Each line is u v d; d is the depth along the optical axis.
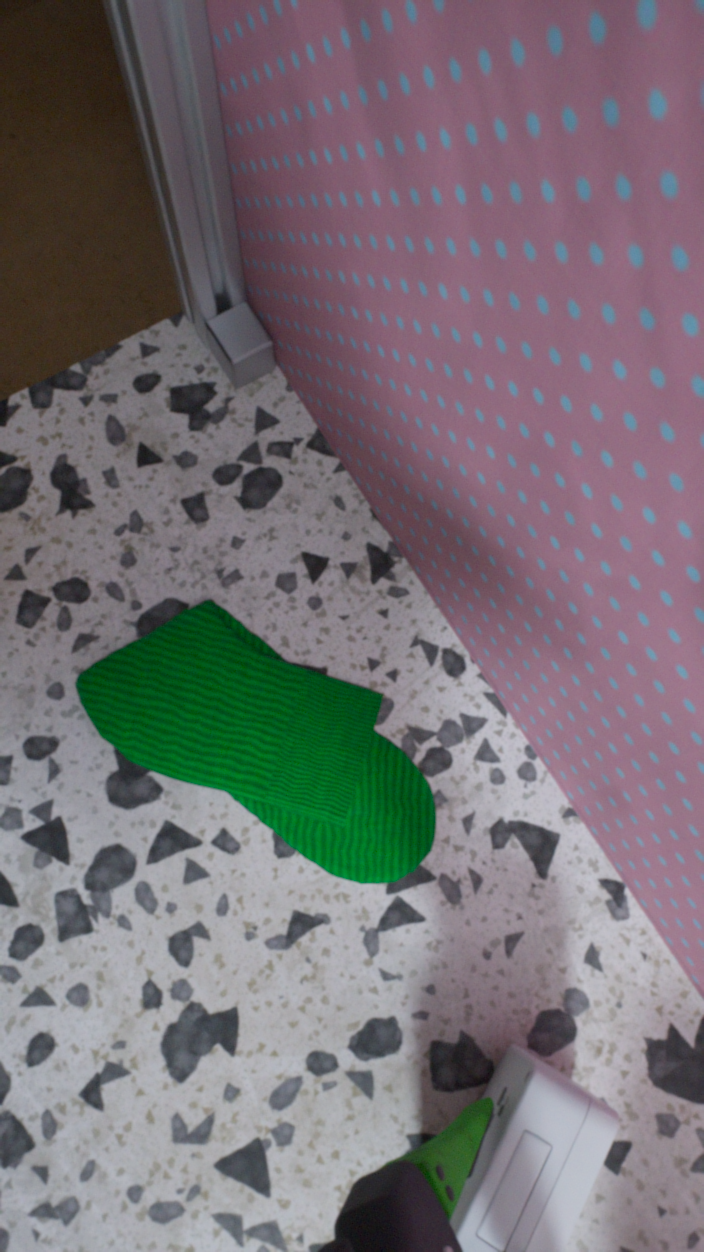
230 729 0.463
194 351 0.525
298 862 0.455
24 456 0.507
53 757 0.466
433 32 0.229
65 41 1.562
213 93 0.379
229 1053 0.433
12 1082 0.428
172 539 0.497
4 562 0.492
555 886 0.454
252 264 0.465
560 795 0.465
